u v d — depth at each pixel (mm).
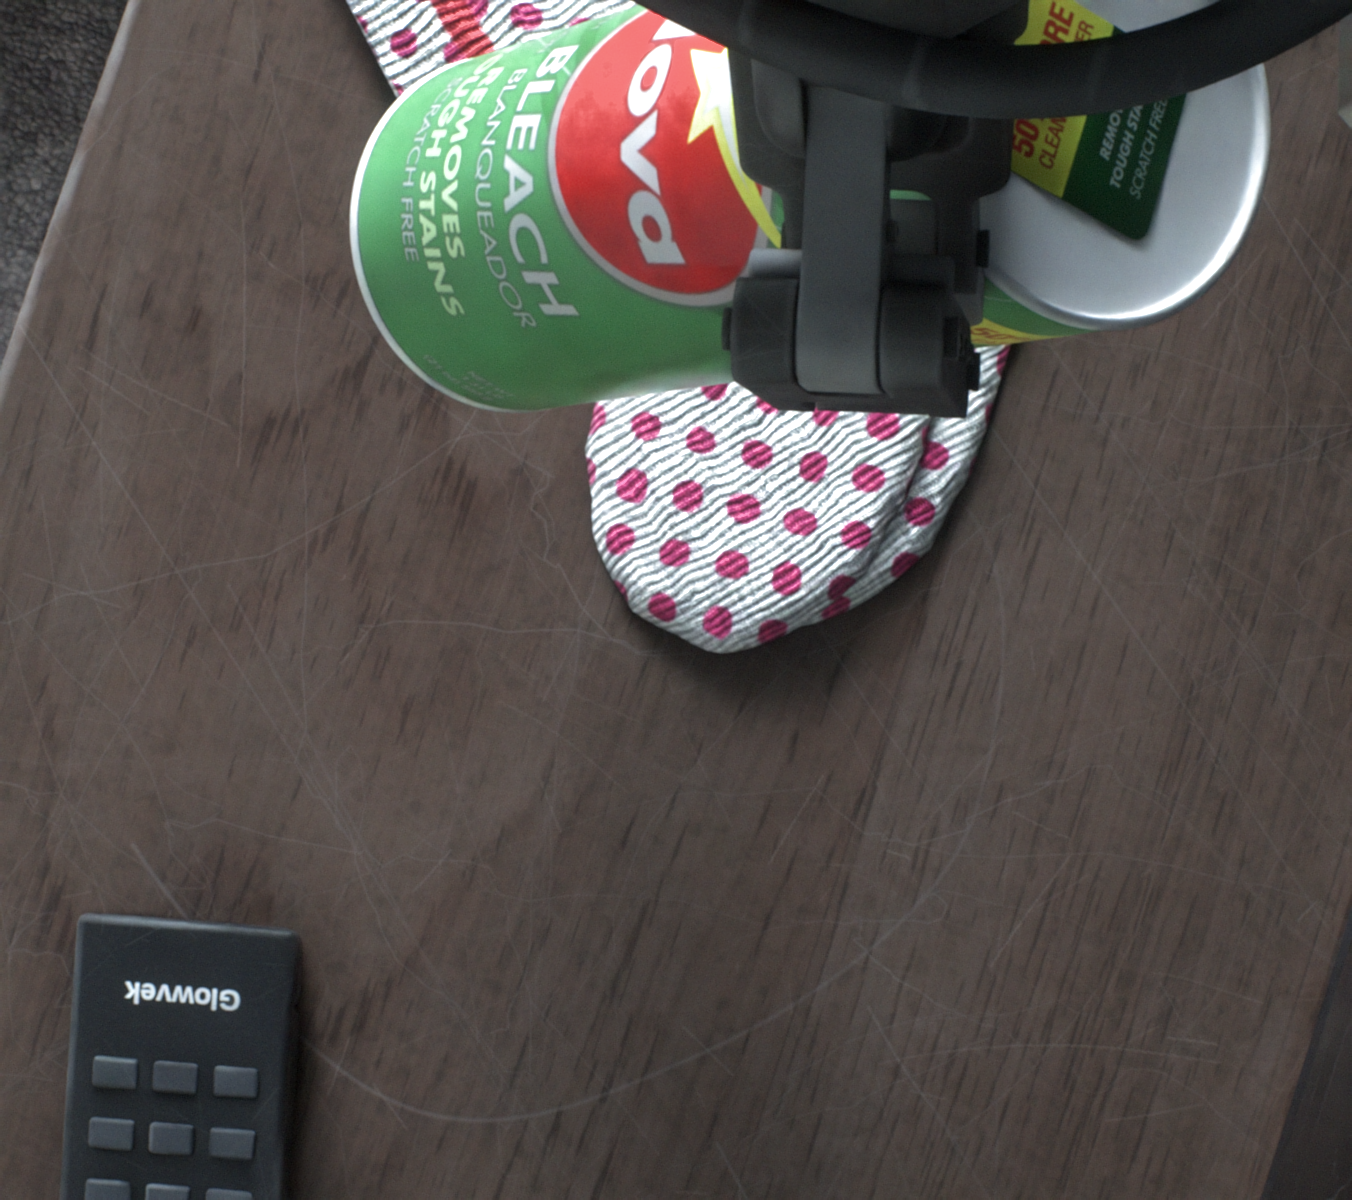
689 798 715
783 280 410
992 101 325
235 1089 692
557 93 591
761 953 712
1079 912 713
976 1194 708
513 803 715
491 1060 711
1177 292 525
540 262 595
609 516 716
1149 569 718
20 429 722
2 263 1595
